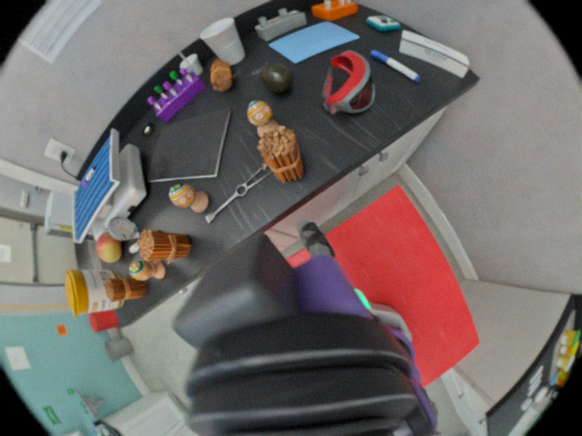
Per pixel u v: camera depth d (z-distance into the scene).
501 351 0.285
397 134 0.305
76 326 1.017
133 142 0.481
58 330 0.755
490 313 0.500
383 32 0.350
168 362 1.293
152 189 0.413
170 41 0.345
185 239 0.352
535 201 0.274
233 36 0.343
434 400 0.752
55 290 0.971
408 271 0.297
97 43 0.188
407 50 0.311
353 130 0.322
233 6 0.338
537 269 0.301
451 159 0.638
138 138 0.476
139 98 0.433
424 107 0.296
